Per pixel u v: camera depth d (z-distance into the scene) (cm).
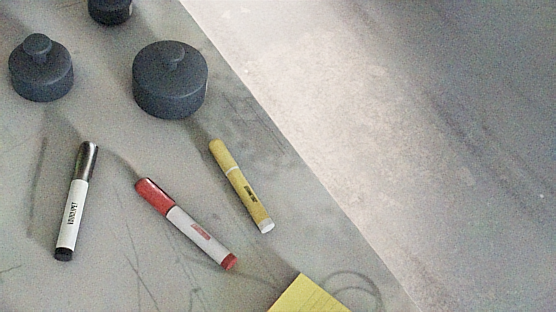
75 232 80.6
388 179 196.4
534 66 228.0
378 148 200.8
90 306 78.2
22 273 78.5
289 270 84.7
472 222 194.7
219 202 87.4
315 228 88.1
